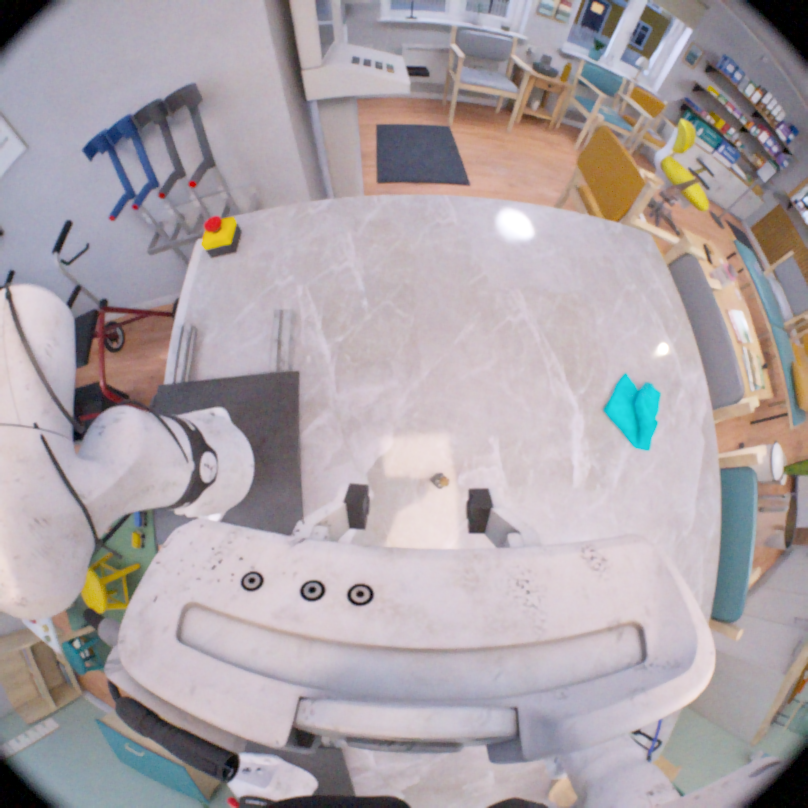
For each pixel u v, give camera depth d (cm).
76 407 85.4
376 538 44.3
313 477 46.0
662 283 58.1
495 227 58.0
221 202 80.2
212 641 5.9
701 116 99.4
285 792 21.0
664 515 45.4
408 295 53.2
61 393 12.6
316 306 52.3
